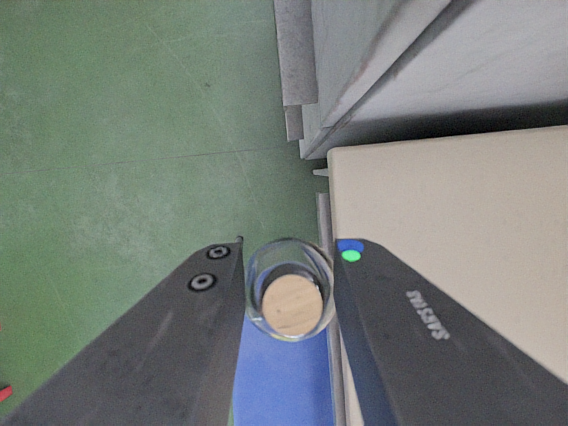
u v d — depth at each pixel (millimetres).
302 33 263
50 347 1059
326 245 263
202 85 918
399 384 50
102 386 52
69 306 1035
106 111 936
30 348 1061
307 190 959
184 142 945
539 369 52
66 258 1009
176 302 72
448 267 226
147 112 934
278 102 921
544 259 224
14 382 1082
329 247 263
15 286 1028
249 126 933
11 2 896
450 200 219
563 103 238
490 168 215
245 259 996
